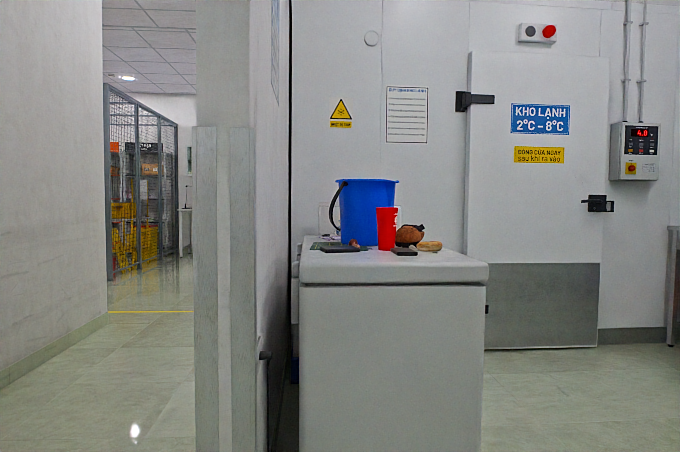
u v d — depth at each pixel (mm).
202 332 1035
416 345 1347
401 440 1362
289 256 3218
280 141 2128
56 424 1991
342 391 1337
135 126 6299
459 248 3088
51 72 2806
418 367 1352
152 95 8181
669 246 3223
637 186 3173
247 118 1015
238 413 1054
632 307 3228
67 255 3017
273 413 1766
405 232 1703
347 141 2976
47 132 2771
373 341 1335
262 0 1271
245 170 1020
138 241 6403
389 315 1334
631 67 3113
